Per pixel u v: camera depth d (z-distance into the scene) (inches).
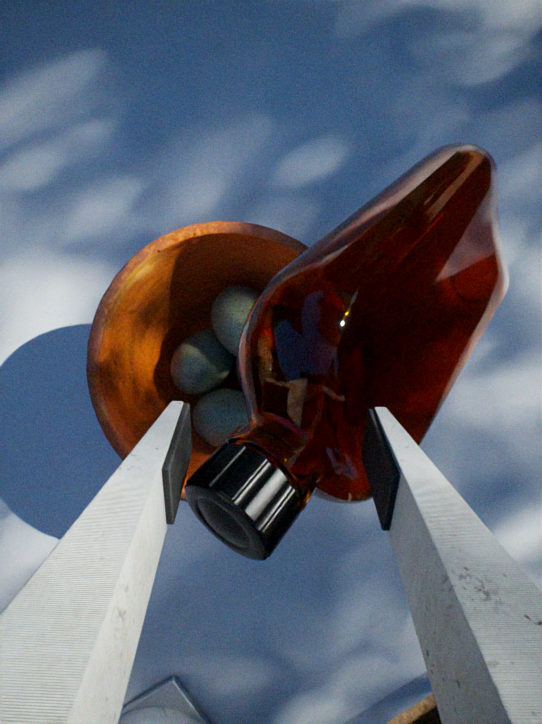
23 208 19.70
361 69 19.27
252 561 20.76
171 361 18.12
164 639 21.03
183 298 18.22
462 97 19.34
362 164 19.54
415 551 3.92
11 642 2.69
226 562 20.77
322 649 21.05
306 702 21.23
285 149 19.51
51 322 20.03
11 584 20.87
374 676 21.14
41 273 19.89
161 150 19.52
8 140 19.50
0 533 20.70
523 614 2.96
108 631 2.94
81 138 19.49
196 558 20.76
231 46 19.22
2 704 2.37
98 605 2.94
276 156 19.53
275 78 19.30
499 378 20.17
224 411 16.80
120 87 19.34
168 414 5.23
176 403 5.48
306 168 19.56
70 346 20.11
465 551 3.45
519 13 19.09
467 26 19.13
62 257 19.84
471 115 19.39
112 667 3.04
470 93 19.33
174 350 19.34
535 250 19.78
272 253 16.02
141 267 15.29
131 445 16.02
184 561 20.77
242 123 19.44
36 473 20.50
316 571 20.79
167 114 19.41
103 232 19.76
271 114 19.41
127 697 21.24
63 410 20.30
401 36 19.17
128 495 3.93
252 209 19.68
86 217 19.72
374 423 5.24
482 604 3.02
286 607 20.91
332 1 19.08
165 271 16.33
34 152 19.53
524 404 20.24
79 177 19.60
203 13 19.12
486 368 20.14
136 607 3.62
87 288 19.93
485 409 20.26
